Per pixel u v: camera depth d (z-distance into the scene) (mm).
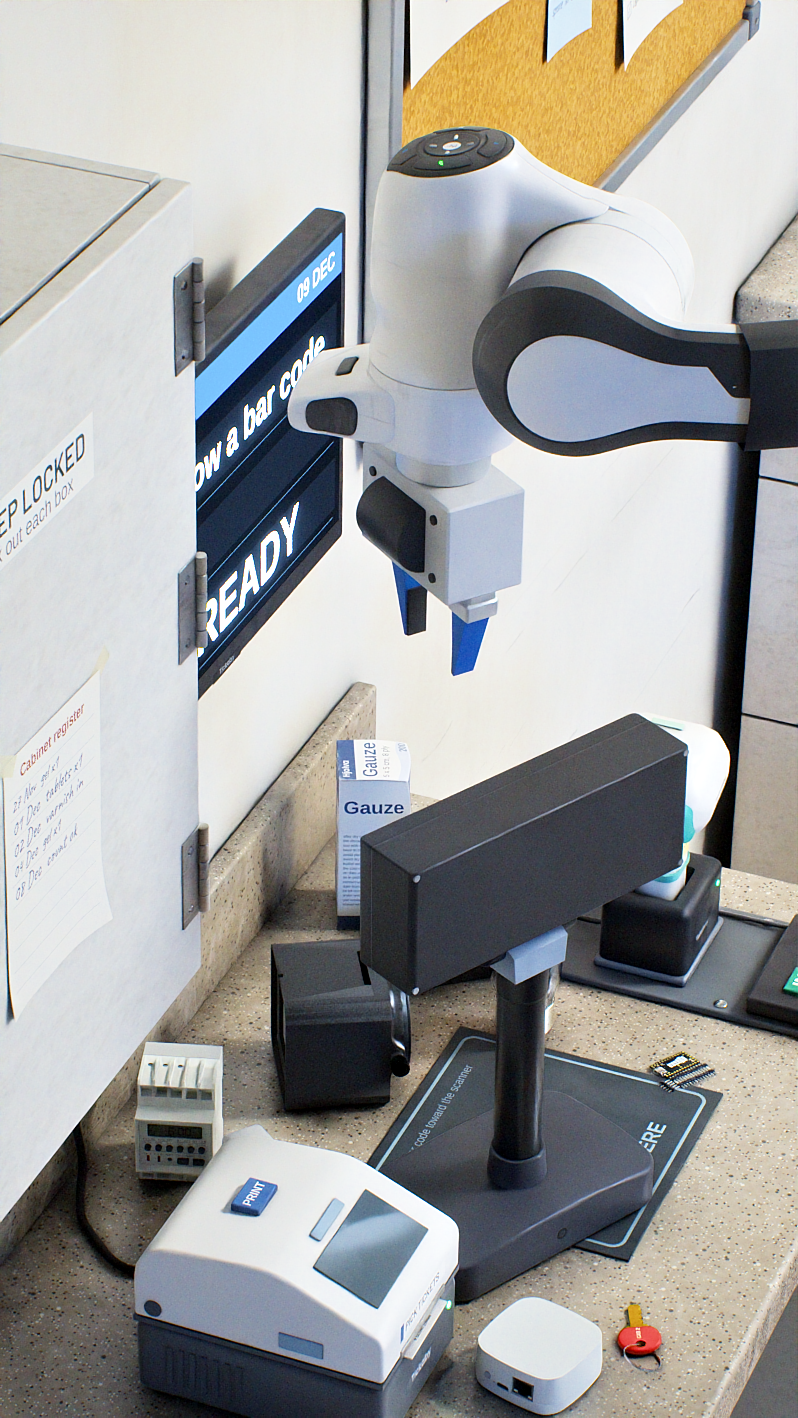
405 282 2266
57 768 2032
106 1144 2830
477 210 2241
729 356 2170
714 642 4212
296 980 2842
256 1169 2605
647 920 2972
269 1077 2898
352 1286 2529
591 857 2605
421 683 3343
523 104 3220
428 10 2963
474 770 3531
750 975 3003
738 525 4200
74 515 1985
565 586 3667
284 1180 2593
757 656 4207
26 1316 2675
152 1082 2752
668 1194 2794
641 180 3613
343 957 2866
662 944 2978
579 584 3707
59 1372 2629
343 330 2785
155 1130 2760
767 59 3914
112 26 2501
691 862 3016
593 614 3771
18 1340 2655
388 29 2894
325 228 2720
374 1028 2828
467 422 2306
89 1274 2712
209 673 2691
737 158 3891
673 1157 2826
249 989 2987
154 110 2588
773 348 2163
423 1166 2755
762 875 4341
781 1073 2913
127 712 2103
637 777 2600
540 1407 2596
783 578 4149
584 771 2597
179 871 2222
